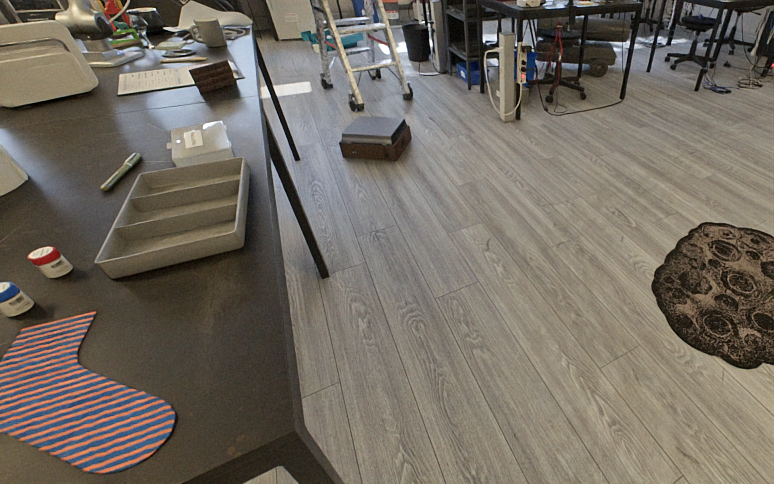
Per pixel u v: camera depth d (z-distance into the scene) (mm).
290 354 493
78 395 423
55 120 952
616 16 6531
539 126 2831
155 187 737
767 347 1380
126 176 770
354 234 1786
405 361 1285
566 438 1113
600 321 1449
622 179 2280
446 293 1527
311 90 3215
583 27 3506
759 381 1281
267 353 475
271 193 773
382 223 1859
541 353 1331
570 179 2255
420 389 1211
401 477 1018
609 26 3670
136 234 615
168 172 736
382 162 2321
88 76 1107
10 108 996
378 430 1109
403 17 5521
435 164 2328
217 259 598
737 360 1332
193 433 399
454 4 3597
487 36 4997
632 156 2516
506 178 2234
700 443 1117
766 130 2946
